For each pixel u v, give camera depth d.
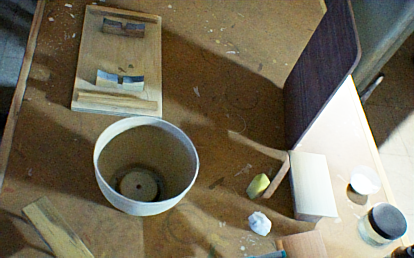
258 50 1.075
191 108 0.912
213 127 0.896
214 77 0.983
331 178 0.891
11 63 1.841
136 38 0.979
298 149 0.916
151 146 0.775
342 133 0.975
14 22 1.983
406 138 2.154
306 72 0.887
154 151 0.779
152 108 0.862
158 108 0.875
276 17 1.175
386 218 0.787
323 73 0.801
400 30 1.456
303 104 0.864
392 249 0.825
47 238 0.646
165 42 1.012
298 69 0.937
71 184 0.746
